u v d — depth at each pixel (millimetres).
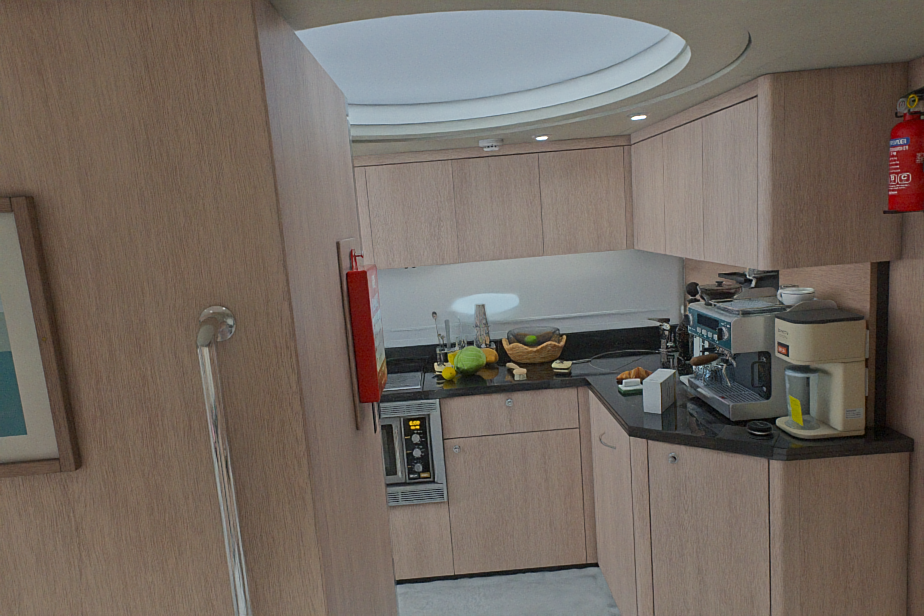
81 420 811
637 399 2233
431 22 1354
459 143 2613
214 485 829
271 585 853
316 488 844
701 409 2077
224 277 788
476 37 1495
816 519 1762
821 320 1702
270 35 815
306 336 873
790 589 1792
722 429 1874
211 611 856
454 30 1425
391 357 3117
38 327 776
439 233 2838
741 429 1862
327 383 988
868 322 1788
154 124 758
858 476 1745
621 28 1522
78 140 759
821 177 1671
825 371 1796
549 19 1401
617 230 2857
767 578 1812
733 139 1830
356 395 1213
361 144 2393
